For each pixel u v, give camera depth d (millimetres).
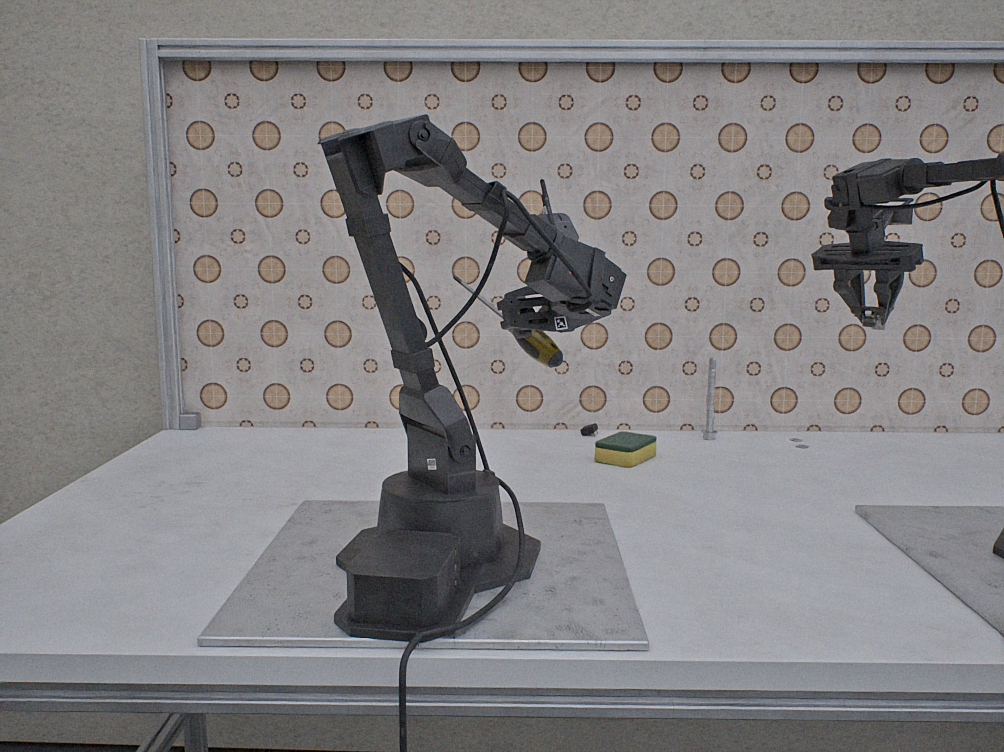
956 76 1473
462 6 1558
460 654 750
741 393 1568
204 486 1227
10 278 1674
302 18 1573
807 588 891
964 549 977
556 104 1488
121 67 1600
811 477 1287
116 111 1613
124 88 1606
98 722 1824
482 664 747
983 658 748
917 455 1415
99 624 802
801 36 1543
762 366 1559
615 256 1530
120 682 754
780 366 1559
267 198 1520
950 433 1569
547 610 816
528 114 1491
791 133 1491
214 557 965
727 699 769
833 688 747
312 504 1121
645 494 1201
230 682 753
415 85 1486
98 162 1630
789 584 901
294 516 1075
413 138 809
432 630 745
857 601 861
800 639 781
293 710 767
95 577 909
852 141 1492
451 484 889
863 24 1536
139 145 1622
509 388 1571
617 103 1487
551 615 805
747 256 1527
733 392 1568
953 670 743
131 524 1070
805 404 1570
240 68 1484
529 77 1481
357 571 765
